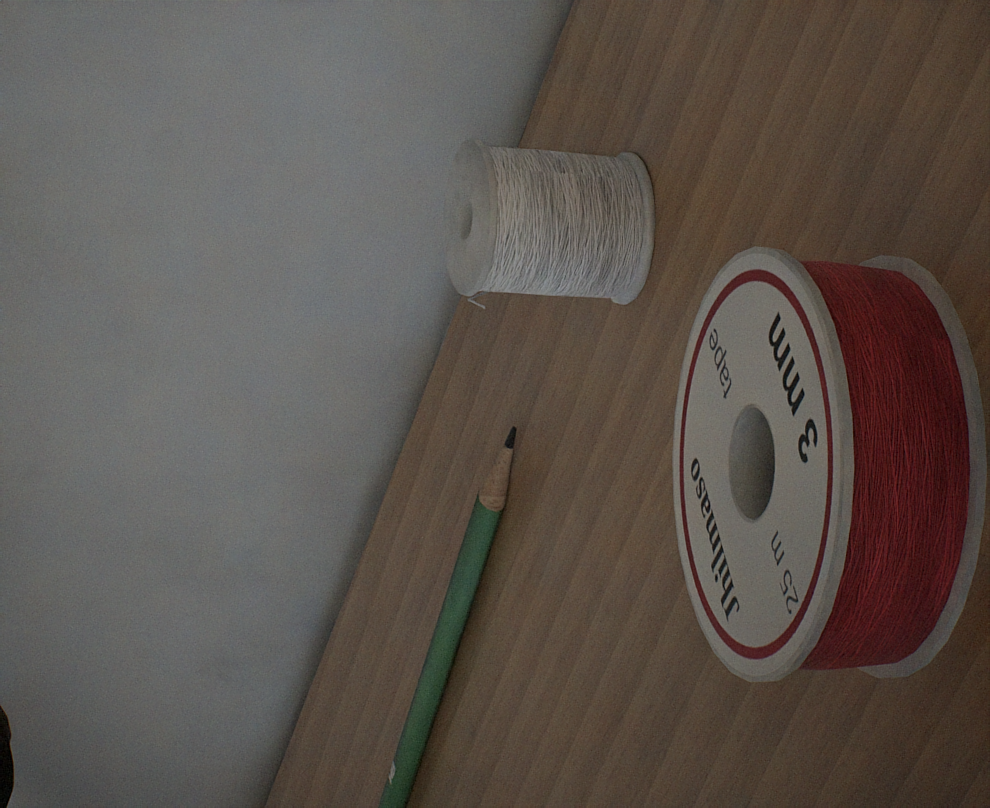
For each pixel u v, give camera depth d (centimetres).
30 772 72.1
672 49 50.3
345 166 58.7
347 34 55.8
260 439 64.8
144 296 59.6
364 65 56.6
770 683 45.4
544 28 57.6
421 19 56.1
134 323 60.2
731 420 41.3
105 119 55.3
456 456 60.8
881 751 41.7
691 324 49.0
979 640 39.1
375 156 58.8
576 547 53.8
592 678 52.8
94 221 57.3
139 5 53.3
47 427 61.8
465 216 50.5
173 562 67.3
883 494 38.4
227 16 54.3
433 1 55.9
